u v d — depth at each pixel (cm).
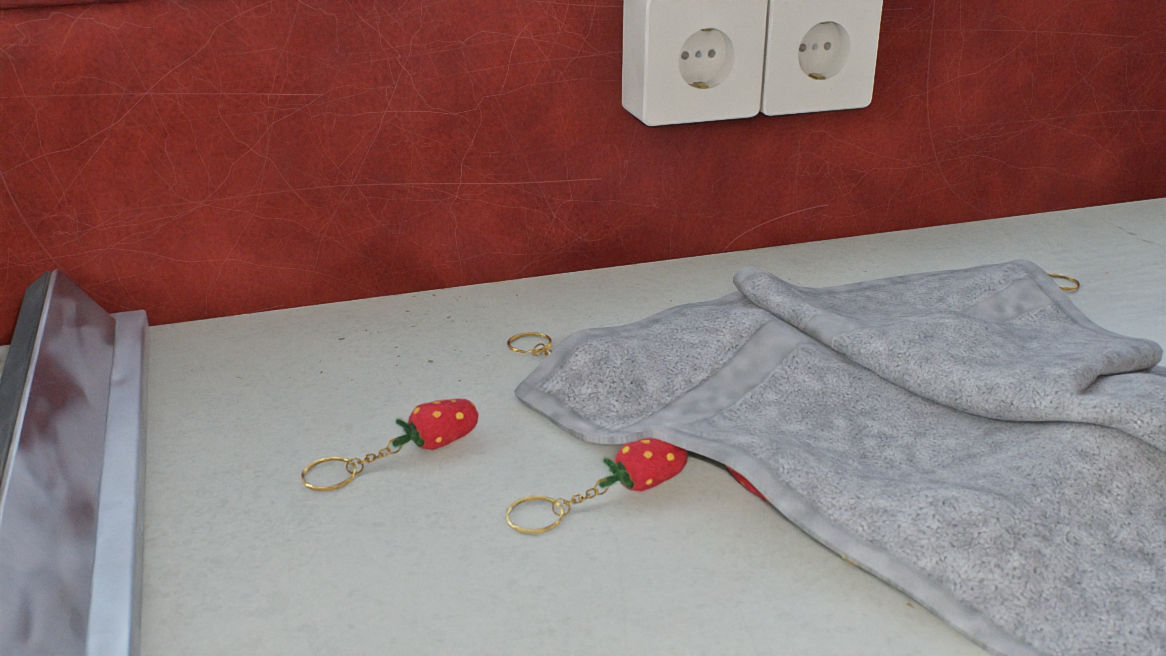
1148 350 57.4
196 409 55.6
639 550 45.7
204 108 67.5
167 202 69.2
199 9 65.0
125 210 68.6
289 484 49.8
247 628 41.3
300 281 74.2
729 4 70.9
